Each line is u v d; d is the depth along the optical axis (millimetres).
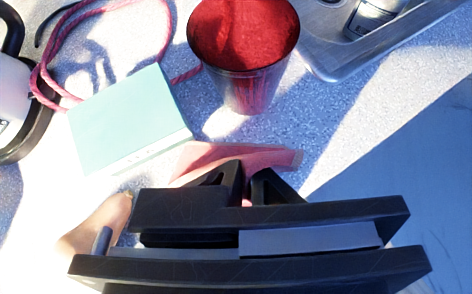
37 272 275
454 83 280
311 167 275
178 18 326
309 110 287
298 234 68
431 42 293
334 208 69
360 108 283
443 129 1141
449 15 299
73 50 332
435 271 1018
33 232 285
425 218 1070
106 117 240
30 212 290
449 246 1034
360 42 297
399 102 281
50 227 284
